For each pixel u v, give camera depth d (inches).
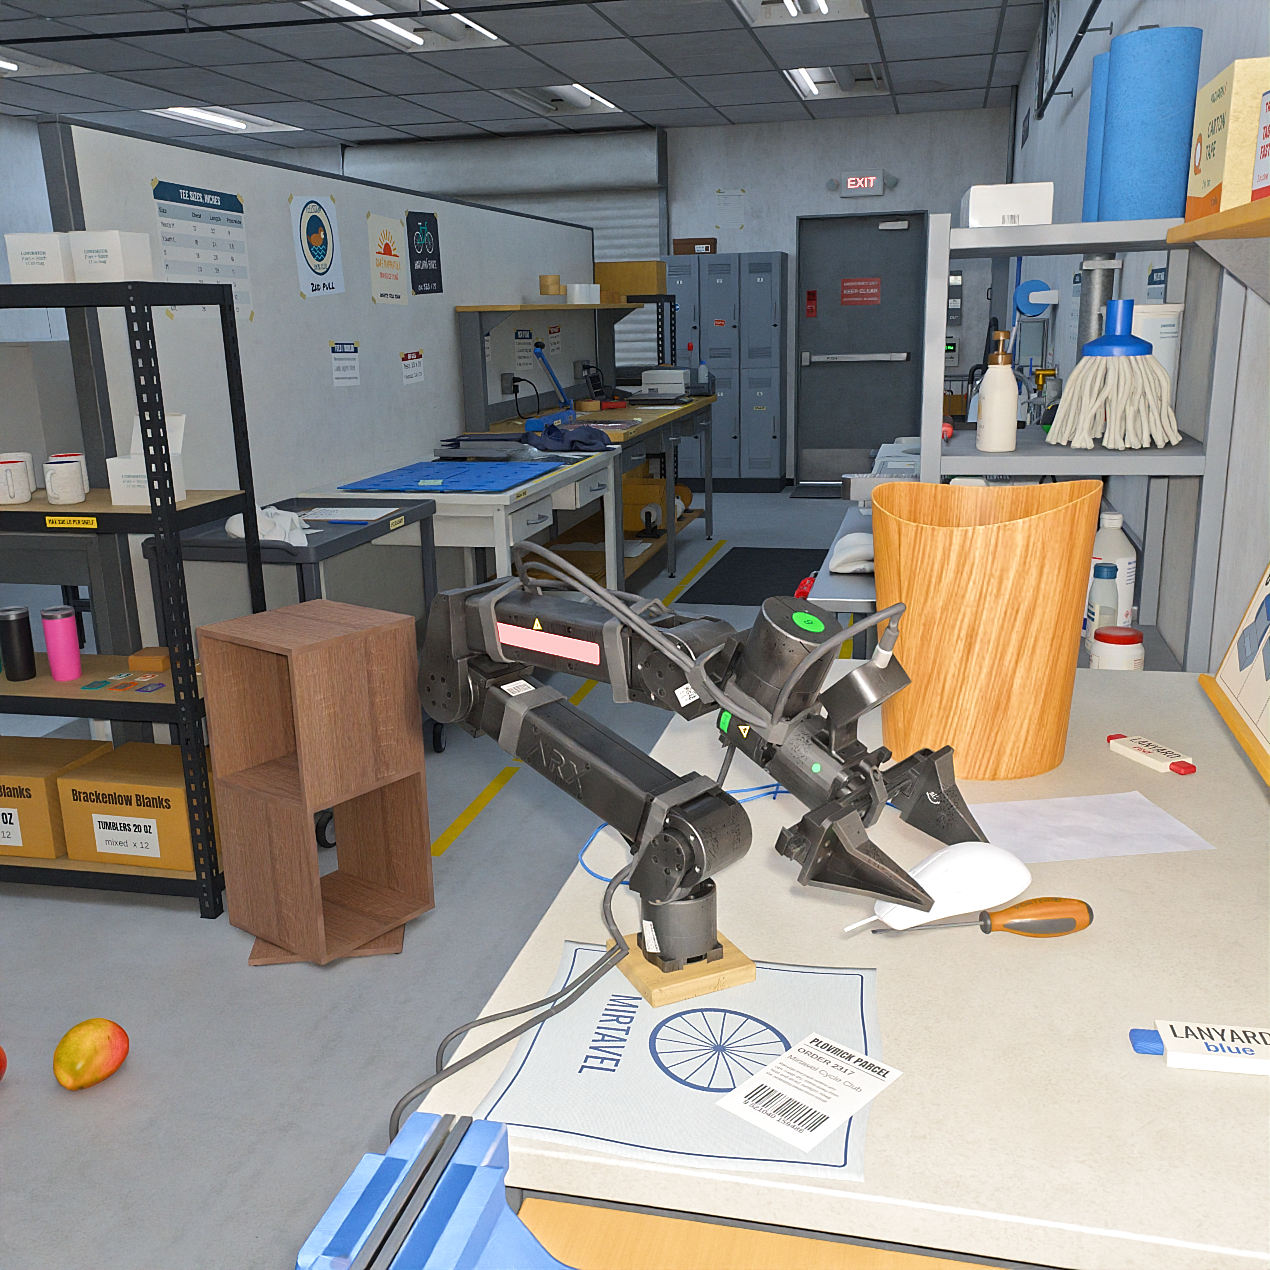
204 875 122.19
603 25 243.33
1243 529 66.48
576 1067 35.45
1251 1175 30.73
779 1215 30.86
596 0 205.90
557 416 229.35
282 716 119.03
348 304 180.00
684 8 231.13
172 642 115.08
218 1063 98.42
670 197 388.00
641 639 37.40
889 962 40.70
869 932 42.66
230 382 123.32
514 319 249.24
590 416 251.03
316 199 170.07
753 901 45.05
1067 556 53.30
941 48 275.72
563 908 44.88
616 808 39.44
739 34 254.34
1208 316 77.59
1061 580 53.52
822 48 270.86
